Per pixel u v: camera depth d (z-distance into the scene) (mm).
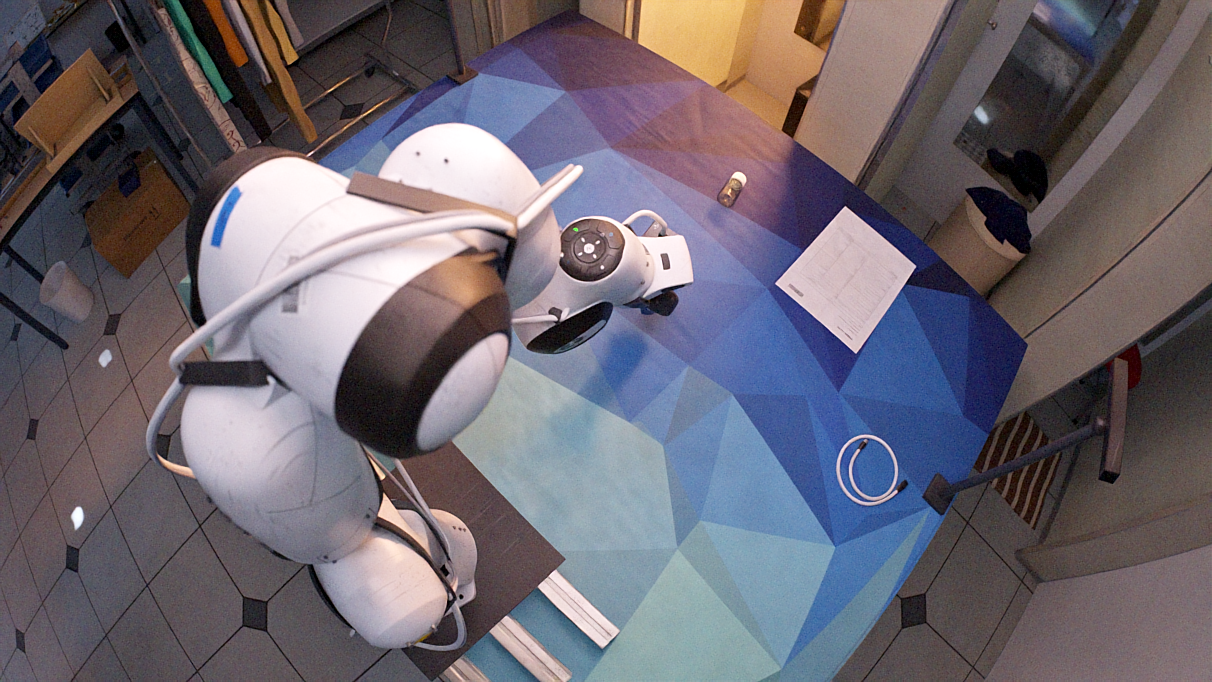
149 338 1930
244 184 246
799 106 1978
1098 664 932
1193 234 541
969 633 1520
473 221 261
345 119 2386
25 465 1655
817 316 1037
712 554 869
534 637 813
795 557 864
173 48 1358
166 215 2066
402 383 223
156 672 1395
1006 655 1433
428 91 1273
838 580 846
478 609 788
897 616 1567
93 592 1480
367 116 2388
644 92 1269
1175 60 757
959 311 1052
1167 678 600
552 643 811
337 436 311
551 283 595
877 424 954
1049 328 1019
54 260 2121
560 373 987
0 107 1234
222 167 253
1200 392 1017
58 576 1477
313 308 225
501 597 796
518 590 801
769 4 2049
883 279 1075
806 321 1033
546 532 881
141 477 1694
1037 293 1408
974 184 1901
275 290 220
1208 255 523
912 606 1578
